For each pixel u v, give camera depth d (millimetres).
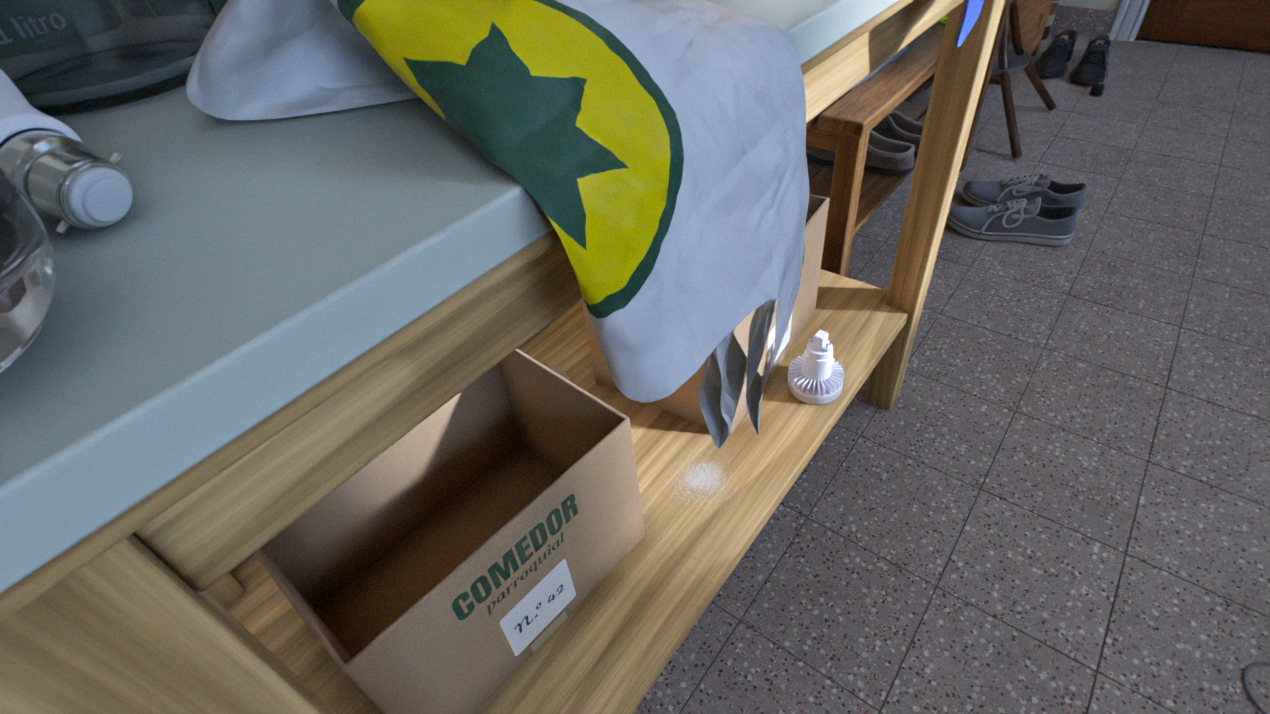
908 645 847
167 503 150
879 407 1162
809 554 954
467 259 195
